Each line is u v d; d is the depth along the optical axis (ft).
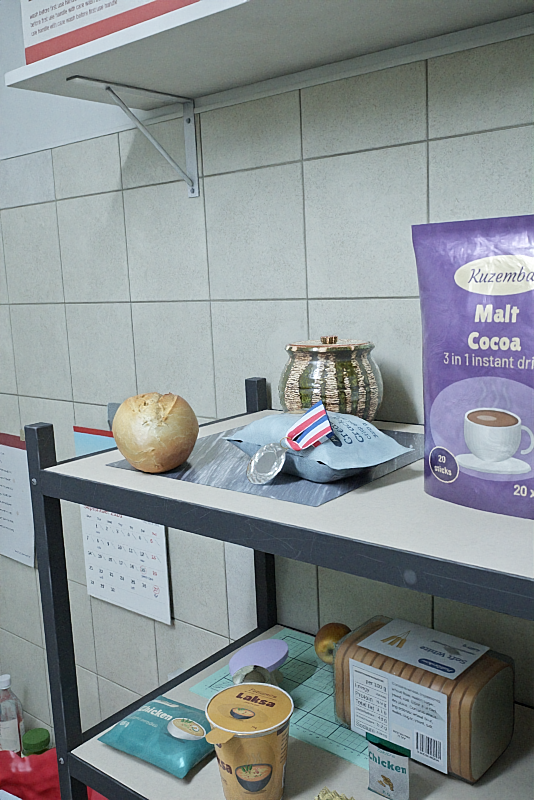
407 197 3.264
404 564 1.876
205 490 2.480
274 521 2.140
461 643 2.969
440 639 3.008
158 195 4.232
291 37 2.986
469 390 2.134
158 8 2.914
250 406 3.866
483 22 2.909
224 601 4.389
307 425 2.474
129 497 2.536
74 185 4.689
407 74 3.178
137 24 2.916
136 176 4.322
